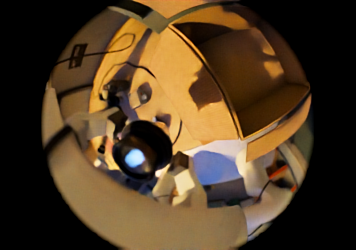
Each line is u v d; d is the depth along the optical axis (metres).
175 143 0.266
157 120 0.257
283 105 0.057
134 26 0.139
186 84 0.104
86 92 0.367
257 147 0.085
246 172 0.245
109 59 0.232
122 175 2.250
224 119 0.091
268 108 0.088
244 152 0.325
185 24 0.063
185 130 0.237
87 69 0.230
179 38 0.065
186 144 0.254
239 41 0.094
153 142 0.055
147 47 0.174
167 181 0.467
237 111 0.164
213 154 0.414
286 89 0.063
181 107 0.139
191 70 0.086
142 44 0.173
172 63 0.098
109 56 0.225
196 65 0.078
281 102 0.065
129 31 0.153
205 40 0.121
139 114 0.274
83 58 0.139
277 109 0.067
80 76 0.213
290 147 0.338
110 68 0.248
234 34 0.088
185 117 0.146
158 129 0.059
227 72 0.143
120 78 0.248
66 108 0.227
